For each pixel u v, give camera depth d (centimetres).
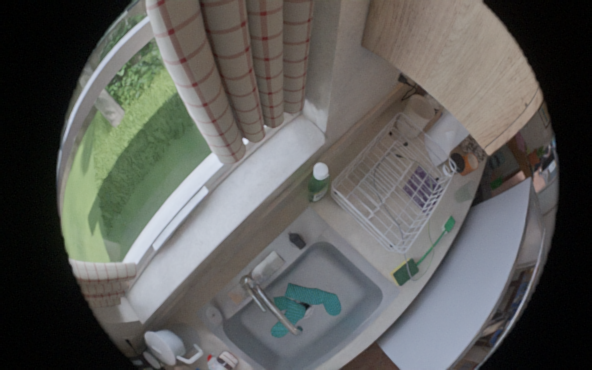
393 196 75.6
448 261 75.8
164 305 50.0
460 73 22.1
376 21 26.8
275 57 27.2
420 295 75.0
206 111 25.8
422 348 42.1
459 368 92.6
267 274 65.4
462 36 16.3
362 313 67.5
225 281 65.6
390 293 63.8
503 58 11.8
